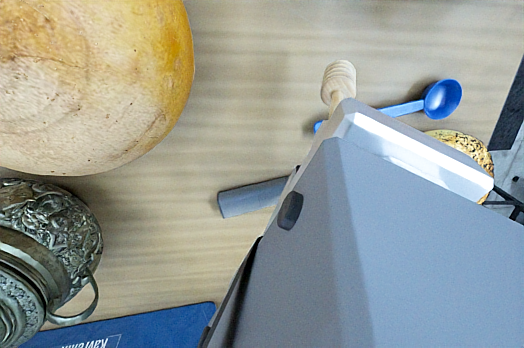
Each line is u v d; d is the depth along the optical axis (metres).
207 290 0.296
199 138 0.219
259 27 0.190
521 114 1.335
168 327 0.278
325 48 0.202
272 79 0.207
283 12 0.188
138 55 0.106
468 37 0.215
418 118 0.241
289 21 0.191
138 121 0.121
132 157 0.140
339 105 0.054
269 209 0.260
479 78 0.232
